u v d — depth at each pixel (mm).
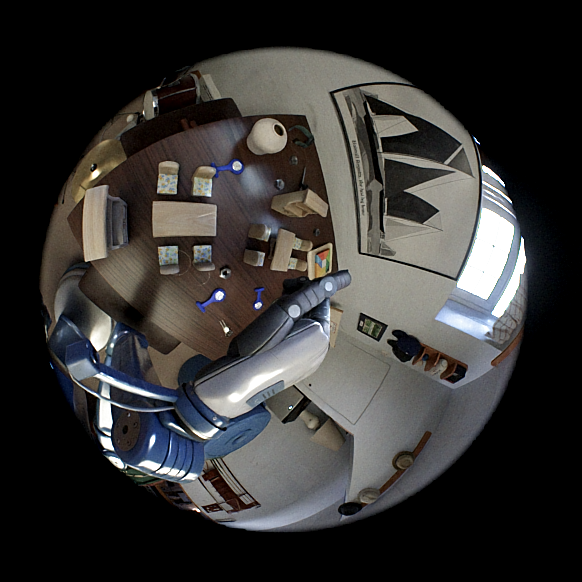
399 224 564
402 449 671
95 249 103
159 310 308
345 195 673
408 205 474
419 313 786
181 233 249
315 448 1518
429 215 427
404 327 970
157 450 50
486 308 467
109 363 227
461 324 577
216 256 372
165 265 260
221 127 238
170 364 1147
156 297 296
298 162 428
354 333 1643
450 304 699
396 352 1097
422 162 307
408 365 1215
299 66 186
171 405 94
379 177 483
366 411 1111
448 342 681
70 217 84
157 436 60
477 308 539
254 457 1586
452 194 292
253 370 109
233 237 386
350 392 1308
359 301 1195
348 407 1207
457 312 629
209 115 286
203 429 84
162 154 191
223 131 247
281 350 119
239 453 1668
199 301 378
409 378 1140
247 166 331
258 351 117
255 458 1570
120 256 213
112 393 89
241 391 102
